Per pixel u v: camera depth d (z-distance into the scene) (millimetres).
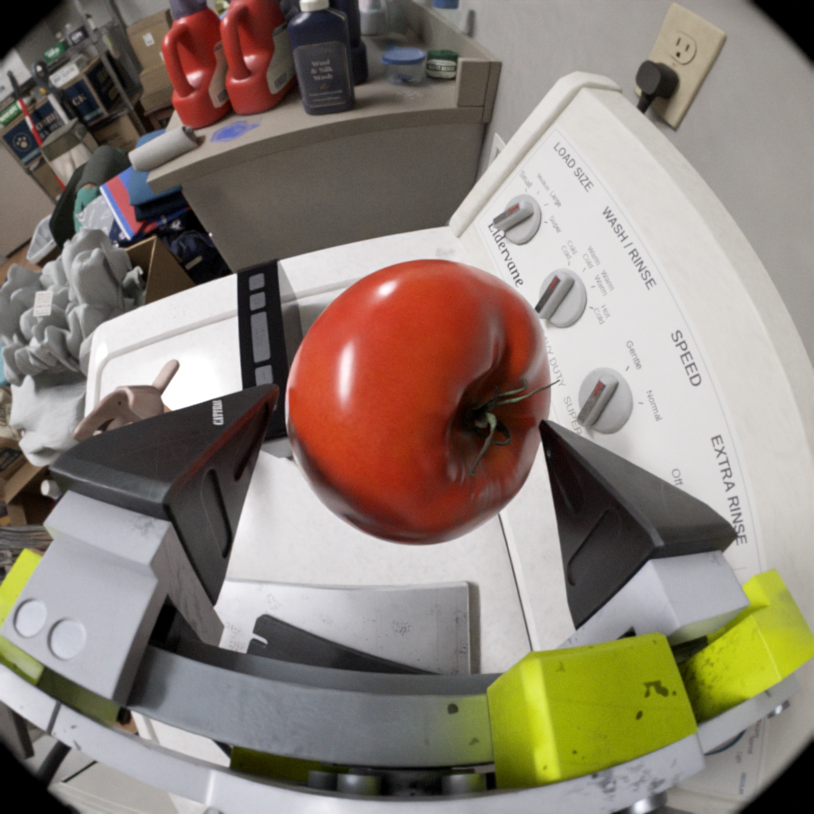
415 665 258
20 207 1389
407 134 587
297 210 709
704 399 188
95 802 176
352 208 748
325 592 277
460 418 99
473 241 385
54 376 446
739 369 165
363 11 592
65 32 637
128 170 712
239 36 397
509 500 105
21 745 223
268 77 467
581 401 275
